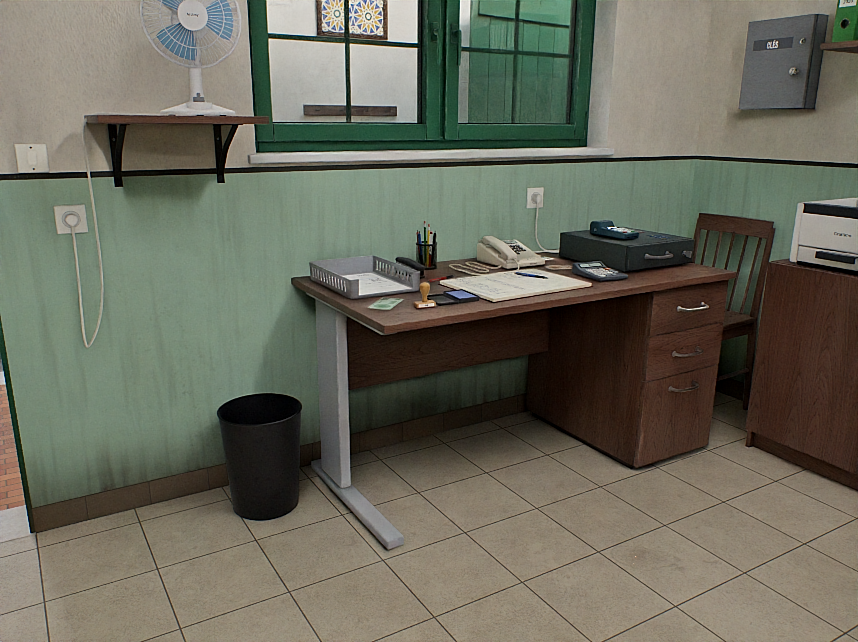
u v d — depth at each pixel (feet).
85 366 7.389
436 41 8.904
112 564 7.003
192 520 7.783
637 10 10.052
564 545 7.365
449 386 9.920
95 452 7.649
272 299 8.271
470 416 10.237
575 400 9.631
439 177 9.036
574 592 6.628
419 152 8.734
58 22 6.556
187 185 7.483
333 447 8.227
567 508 8.072
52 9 6.509
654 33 10.317
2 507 8.020
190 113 6.515
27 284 6.934
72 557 7.111
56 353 7.216
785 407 8.997
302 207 8.193
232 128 6.958
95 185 7.035
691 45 10.754
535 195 9.817
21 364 7.075
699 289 8.610
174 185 7.416
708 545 7.381
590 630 6.133
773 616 6.322
